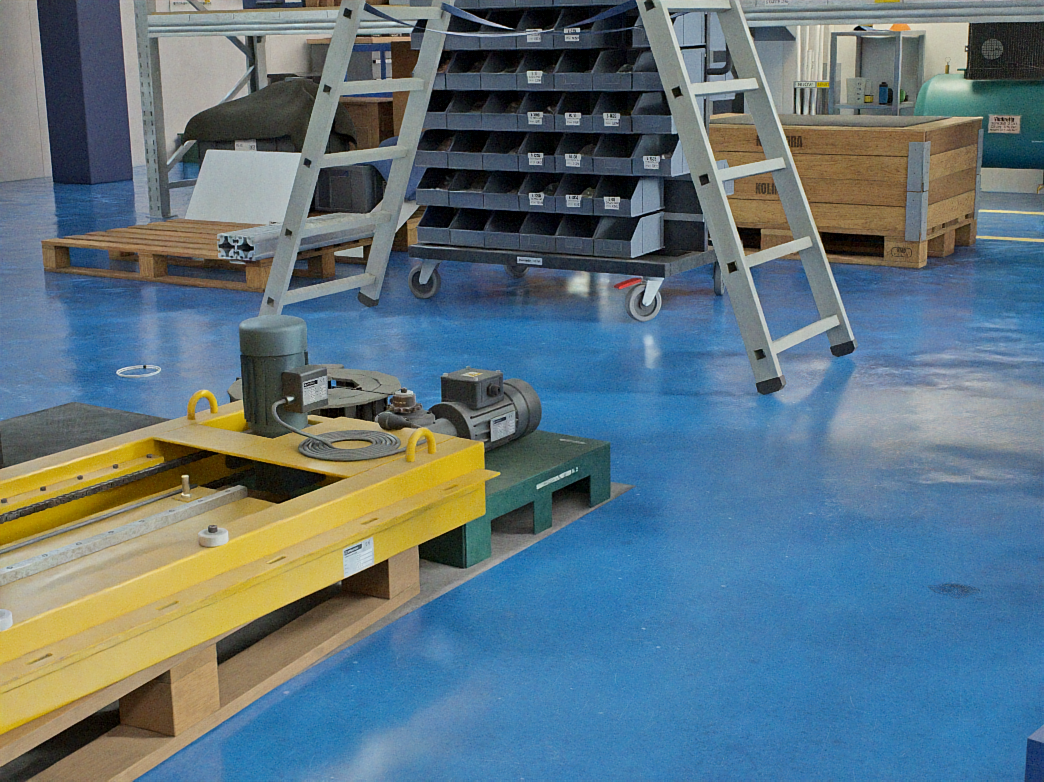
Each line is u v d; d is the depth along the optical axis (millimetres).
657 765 1974
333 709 2155
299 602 2555
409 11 4679
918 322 4845
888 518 2938
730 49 4319
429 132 5398
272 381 2553
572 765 1978
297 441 2531
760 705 2142
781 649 2332
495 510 2752
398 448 2477
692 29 4826
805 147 6046
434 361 4408
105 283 5911
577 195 5012
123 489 2542
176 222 6778
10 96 10137
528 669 2277
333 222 4896
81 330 4973
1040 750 1541
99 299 5554
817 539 2826
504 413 2965
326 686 2231
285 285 4790
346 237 6012
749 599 2538
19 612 1801
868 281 5629
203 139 7036
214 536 2012
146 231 6437
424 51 4901
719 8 4228
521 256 5125
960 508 2990
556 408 3836
